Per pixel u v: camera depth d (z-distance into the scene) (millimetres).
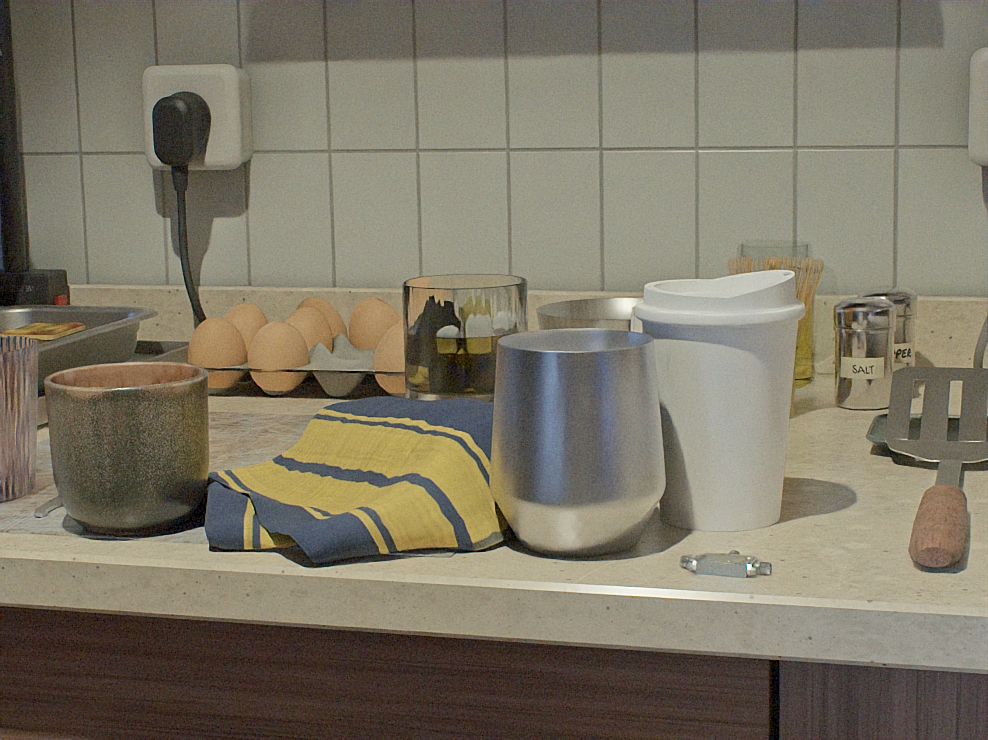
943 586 847
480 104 1466
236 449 1178
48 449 1191
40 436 1240
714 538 940
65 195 1582
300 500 1011
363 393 1375
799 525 962
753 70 1402
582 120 1446
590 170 1450
